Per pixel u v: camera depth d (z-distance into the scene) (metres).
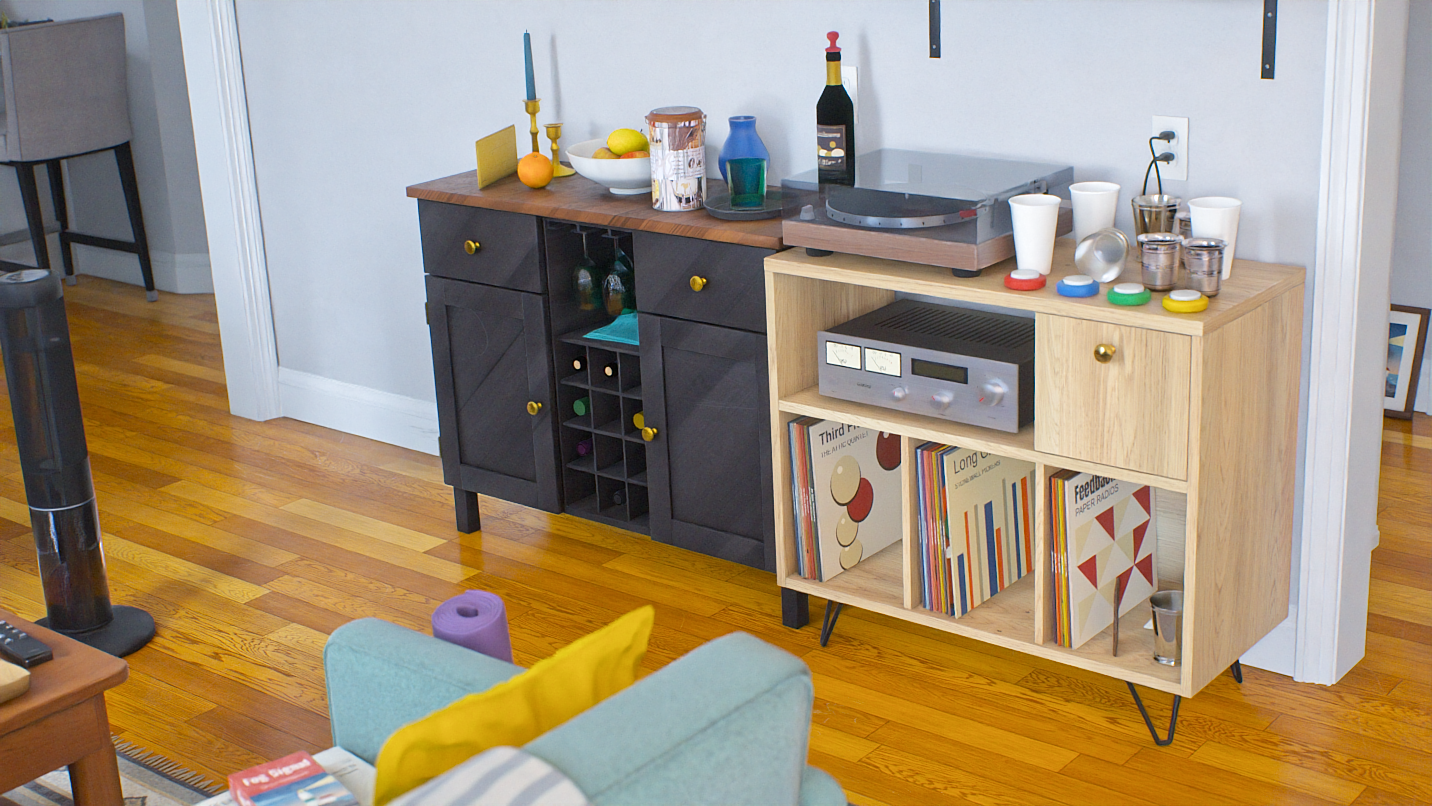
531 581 4.215
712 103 4.142
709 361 3.843
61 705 2.782
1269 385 3.312
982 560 3.620
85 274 7.150
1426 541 4.195
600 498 4.199
